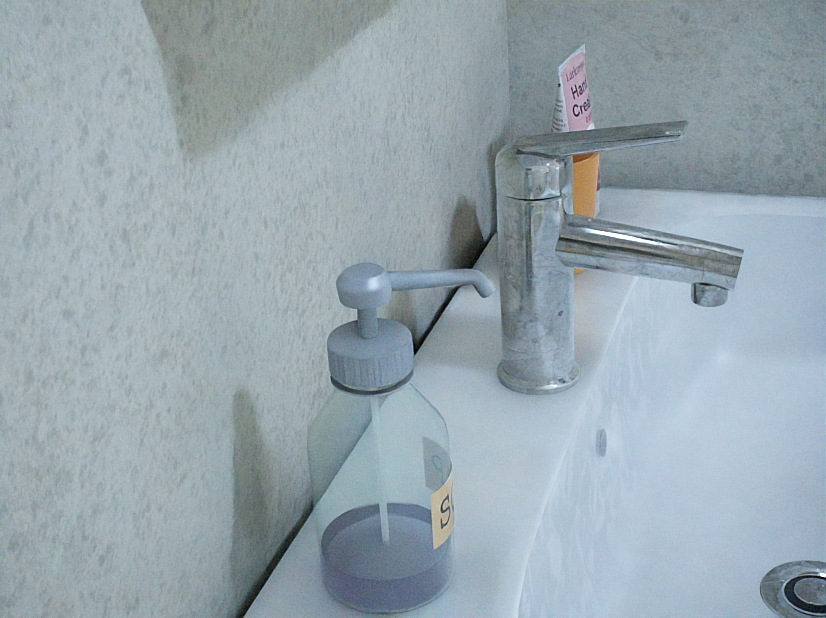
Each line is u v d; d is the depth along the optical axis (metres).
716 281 0.740
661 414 0.983
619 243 0.753
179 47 0.578
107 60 0.524
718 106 1.061
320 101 0.734
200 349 0.621
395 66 0.846
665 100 1.075
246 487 0.682
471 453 0.750
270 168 0.678
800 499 0.906
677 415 0.995
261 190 0.670
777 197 1.042
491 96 1.071
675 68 1.061
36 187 0.485
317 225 0.744
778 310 1.036
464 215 1.025
